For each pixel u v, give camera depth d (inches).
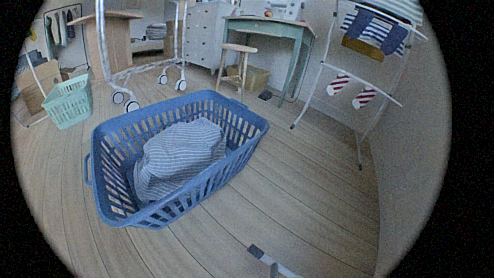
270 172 23.16
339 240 11.65
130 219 6.33
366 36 18.40
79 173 14.12
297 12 34.09
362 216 14.11
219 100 25.39
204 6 49.95
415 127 12.91
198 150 16.22
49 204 6.63
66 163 14.09
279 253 11.56
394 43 11.91
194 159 16.34
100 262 5.67
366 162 26.37
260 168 23.75
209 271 9.34
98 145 12.00
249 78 51.16
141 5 86.65
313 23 39.64
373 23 15.93
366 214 14.21
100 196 6.99
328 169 24.36
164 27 96.67
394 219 8.78
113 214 7.16
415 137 12.22
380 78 29.38
